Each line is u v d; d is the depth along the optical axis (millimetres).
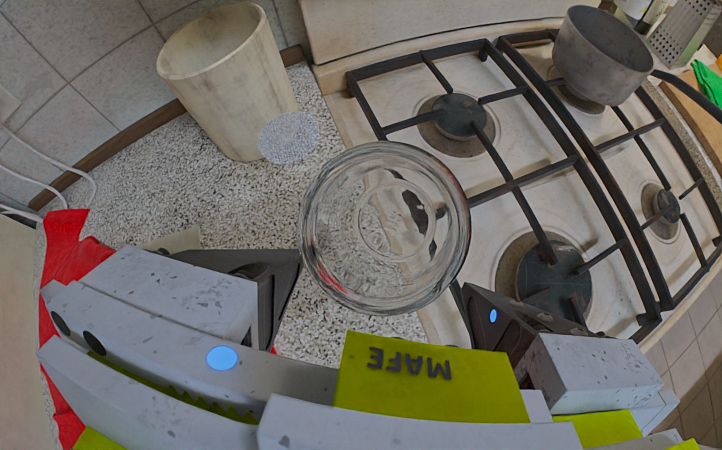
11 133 227
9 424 182
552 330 78
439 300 330
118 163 384
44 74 221
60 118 287
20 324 277
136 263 64
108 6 211
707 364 878
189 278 65
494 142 391
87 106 303
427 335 313
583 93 358
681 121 343
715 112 229
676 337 967
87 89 282
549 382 59
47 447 226
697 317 974
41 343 292
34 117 255
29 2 140
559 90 415
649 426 61
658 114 356
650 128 347
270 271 87
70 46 219
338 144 355
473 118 375
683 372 900
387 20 350
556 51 366
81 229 350
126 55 279
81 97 285
